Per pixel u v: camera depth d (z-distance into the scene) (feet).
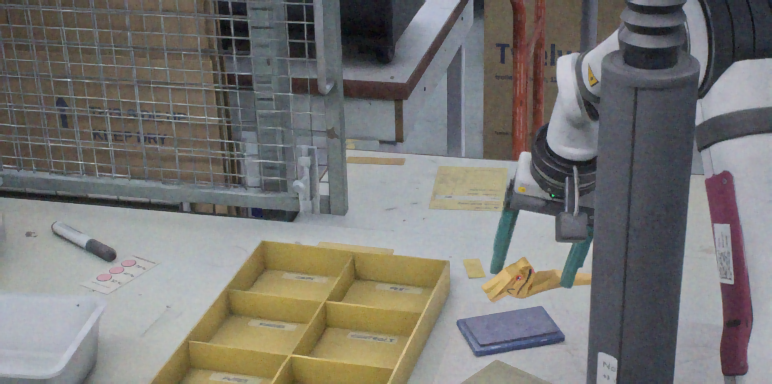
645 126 2.209
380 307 4.887
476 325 4.907
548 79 12.879
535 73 8.961
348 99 8.278
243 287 5.207
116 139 7.422
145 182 5.913
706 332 4.887
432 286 5.235
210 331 4.908
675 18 2.166
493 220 5.809
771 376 2.416
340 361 4.553
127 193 5.928
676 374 4.635
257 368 4.667
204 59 7.032
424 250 5.565
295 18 8.419
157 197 5.897
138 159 7.451
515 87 7.848
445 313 5.078
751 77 2.505
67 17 7.116
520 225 5.756
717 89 2.528
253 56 5.490
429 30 9.049
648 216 2.282
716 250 2.589
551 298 5.161
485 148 13.350
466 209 5.914
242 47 8.827
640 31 2.179
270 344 4.881
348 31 8.368
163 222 5.885
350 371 4.557
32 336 4.844
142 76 7.179
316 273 5.365
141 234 5.781
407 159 6.455
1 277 5.452
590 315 2.464
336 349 4.836
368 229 5.762
